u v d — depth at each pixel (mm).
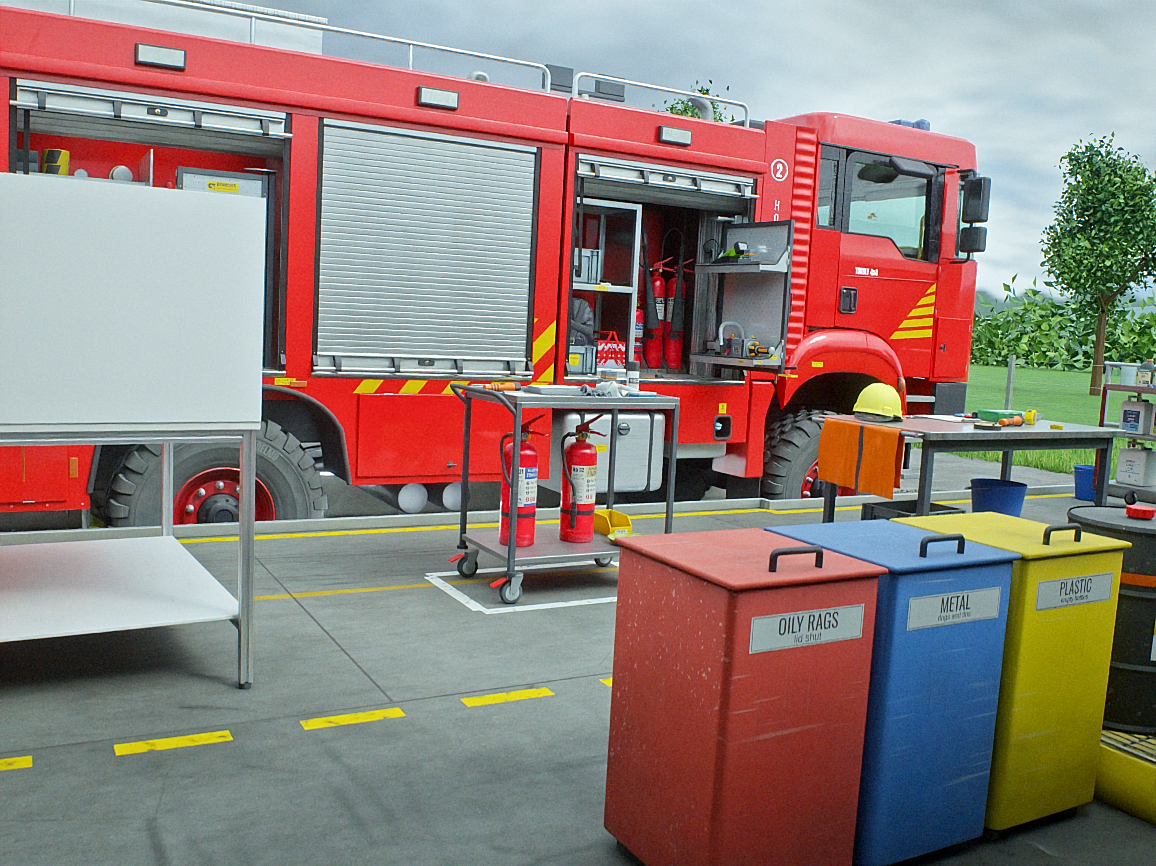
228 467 5463
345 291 5604
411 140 5680
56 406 2778
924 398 7875
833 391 8290
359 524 5636
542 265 6140
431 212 5786
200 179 5279
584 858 2270
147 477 5236
